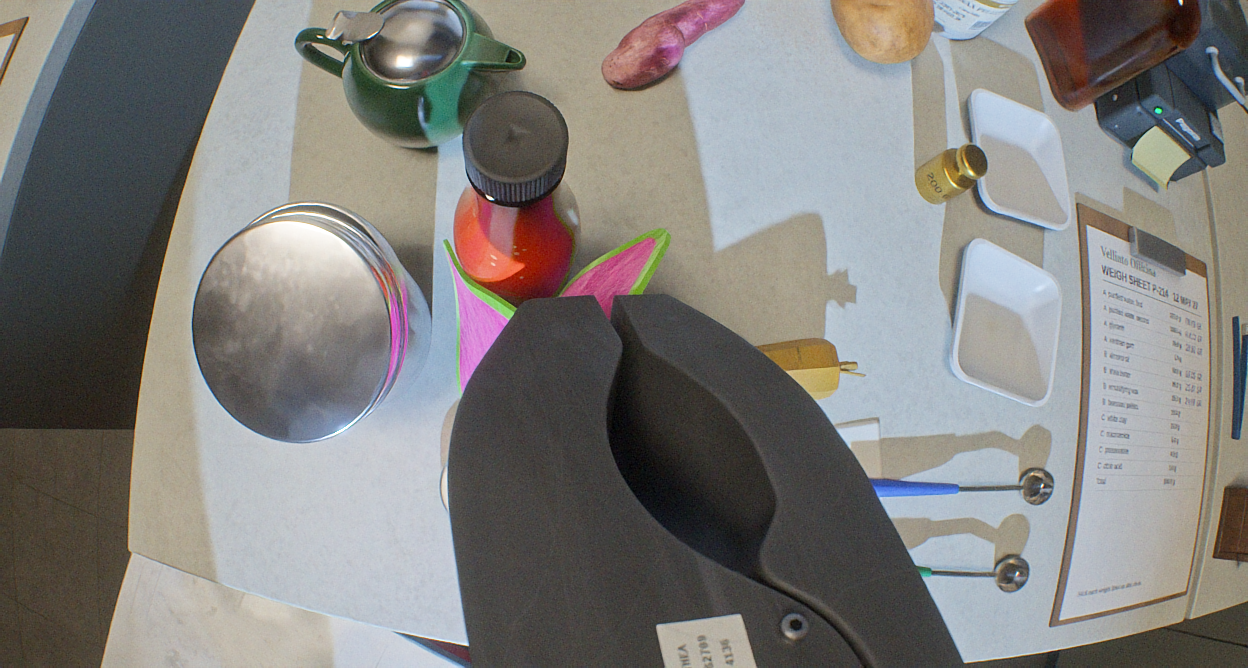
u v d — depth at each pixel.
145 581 0.384
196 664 0.383
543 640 0.074
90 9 0.352
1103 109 0.411
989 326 0.385
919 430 0.371
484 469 0.094
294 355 0.226
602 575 0.082
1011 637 0.367
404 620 0.322
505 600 0.078
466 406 0.106
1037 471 0.373
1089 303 0.398
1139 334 0.403
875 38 0.343
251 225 0.215
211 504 0.314
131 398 0.573
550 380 0.114
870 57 0.360
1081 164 0.416
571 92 0.364
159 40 0.479
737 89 0.378
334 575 0.320
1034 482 0.379
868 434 0.366
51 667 0.996
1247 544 0.362
